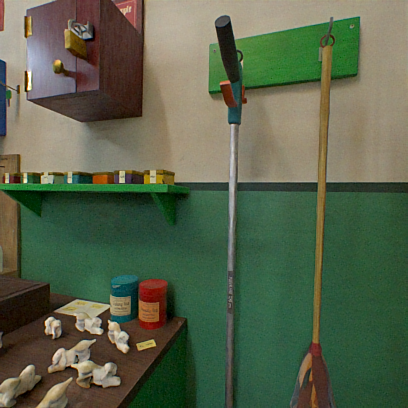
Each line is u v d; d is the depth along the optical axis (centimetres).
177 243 62.7
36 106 77.1
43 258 77.7
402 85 46.9
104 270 70.2
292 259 54.0
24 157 79.3
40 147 77.0
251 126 56.1
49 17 52.8
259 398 57.0
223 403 59.8
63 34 51.7
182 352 59.9
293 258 53.9
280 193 54.4
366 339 49.8
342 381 51.4
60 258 75.4
